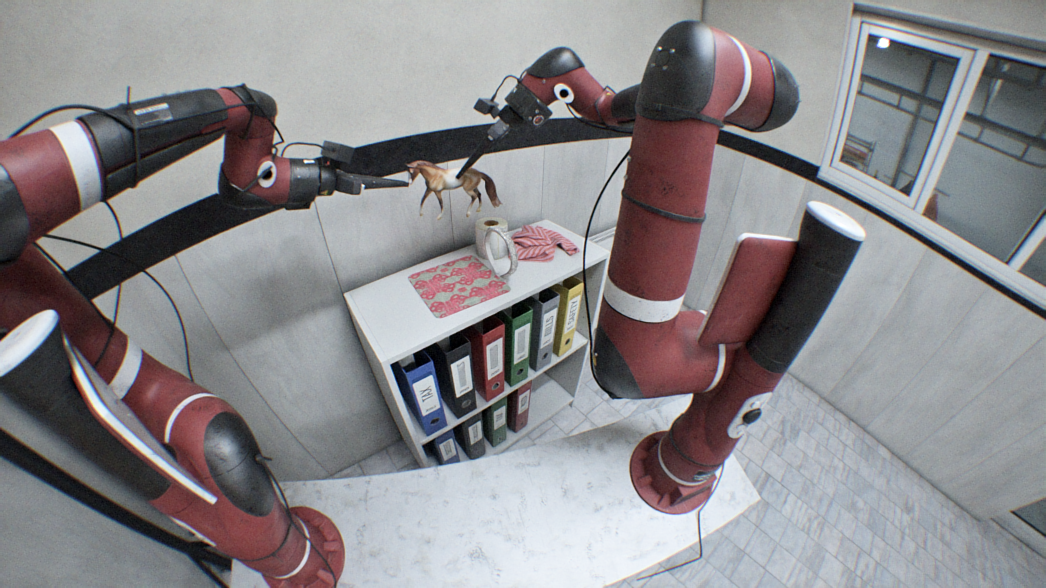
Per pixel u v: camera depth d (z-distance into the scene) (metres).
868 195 0.990
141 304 0.517
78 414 0.120
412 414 1.040
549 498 0.590
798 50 0.926
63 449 0.376
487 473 0.637
